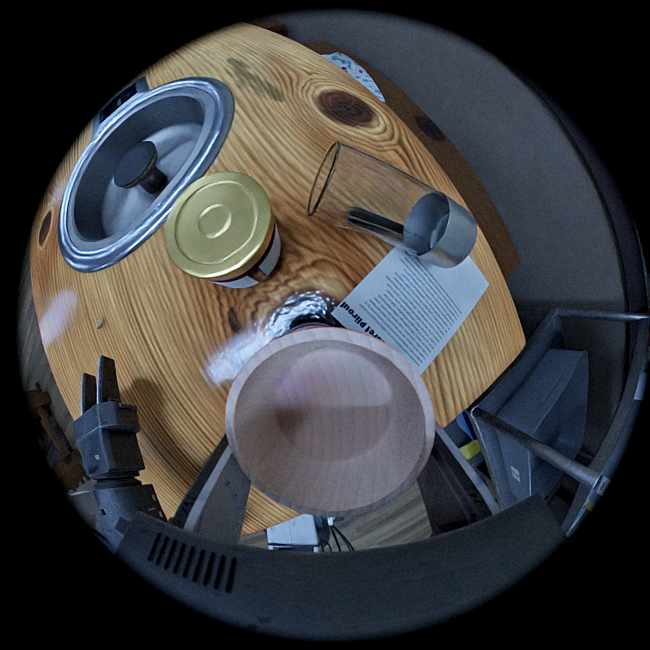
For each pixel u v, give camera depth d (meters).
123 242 0.196
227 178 0.123
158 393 0.222
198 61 0.172
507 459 0.487
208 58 0.175
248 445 0.077
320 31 0.417
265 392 0.093
